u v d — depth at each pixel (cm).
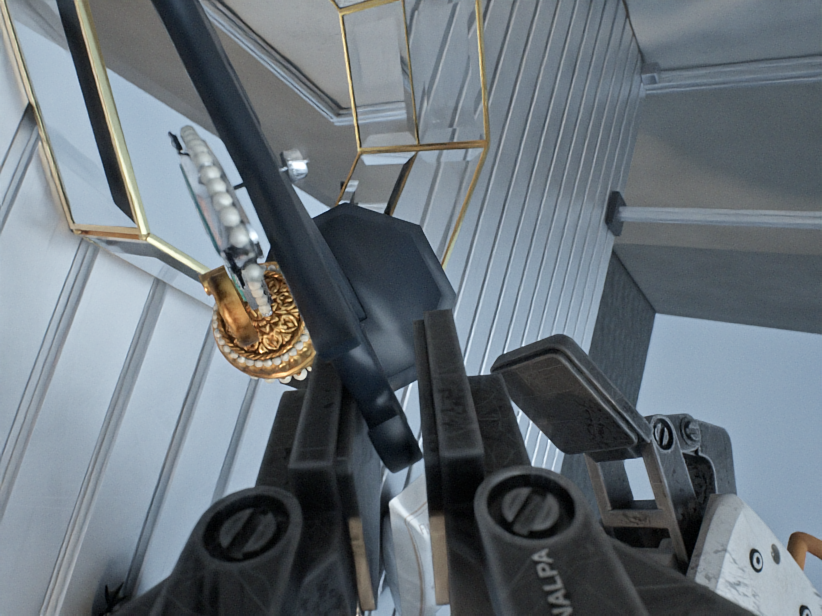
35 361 27.6
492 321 66.8
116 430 31.6
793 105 107.4
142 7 28.8
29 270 26.8
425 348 8.7
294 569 5.5
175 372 34.0
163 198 31.3
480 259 61.7
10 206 25.9
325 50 39.3
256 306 10.8
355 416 7.3
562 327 84.1
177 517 35.4
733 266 353.0
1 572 27.4
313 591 6.0
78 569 30.6
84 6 20.4
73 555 30.5
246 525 6.0
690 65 97.5
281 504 6.2
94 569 31.4
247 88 34.7
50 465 28.8
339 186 42.3
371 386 7.4
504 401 8.4
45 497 28.8
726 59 93.6
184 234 32.7
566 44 72.5
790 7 79.3
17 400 27.1
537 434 82.0
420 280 17.7
